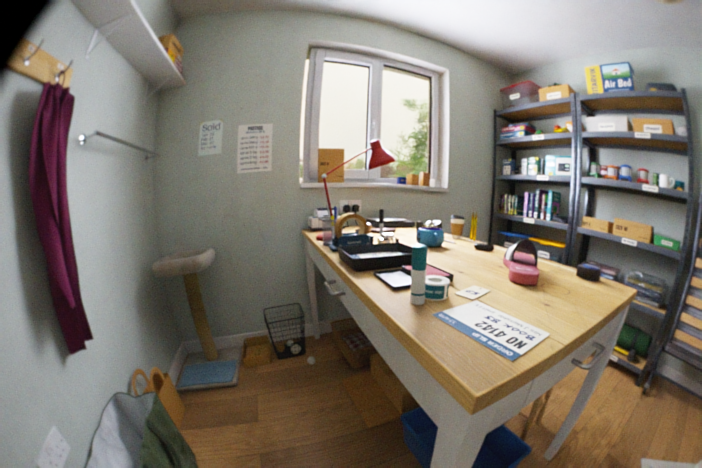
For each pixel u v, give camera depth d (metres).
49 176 0.168
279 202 1.373
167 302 1.158
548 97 1.330
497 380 0.233
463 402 0.231
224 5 0.655
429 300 0.436
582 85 1.214
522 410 1.043
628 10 0.391
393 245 0.789
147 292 0.918
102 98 0.325
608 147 1.206
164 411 0.565
